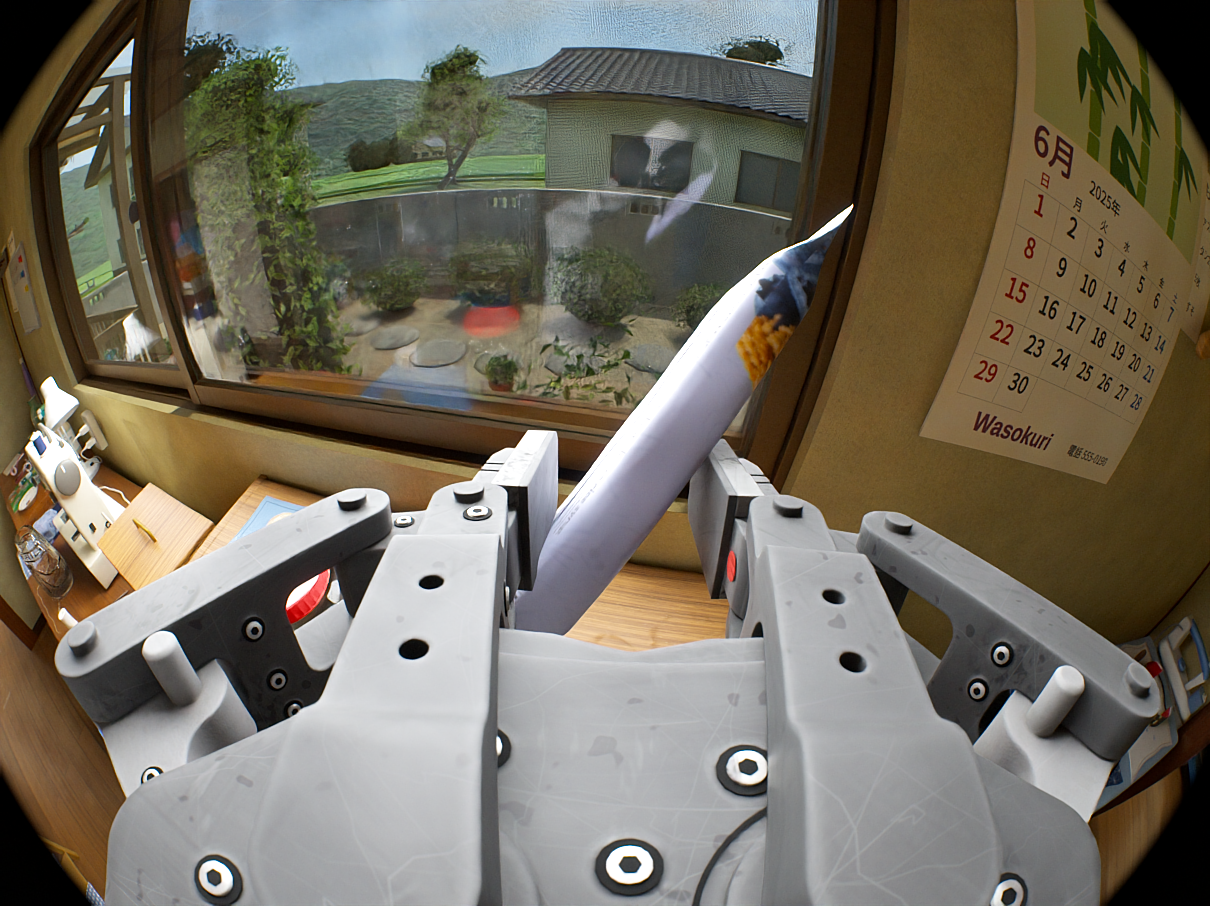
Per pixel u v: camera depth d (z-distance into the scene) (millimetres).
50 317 459
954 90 153
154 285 391
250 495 506
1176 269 114
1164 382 187
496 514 62
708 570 85
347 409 469
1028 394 262
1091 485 297
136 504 496
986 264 217
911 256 240
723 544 76
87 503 436
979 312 240
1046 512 337
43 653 637
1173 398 187
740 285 100
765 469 417
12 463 593
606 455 106
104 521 482
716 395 88
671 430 88
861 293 270
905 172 205
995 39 109
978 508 357
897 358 290
